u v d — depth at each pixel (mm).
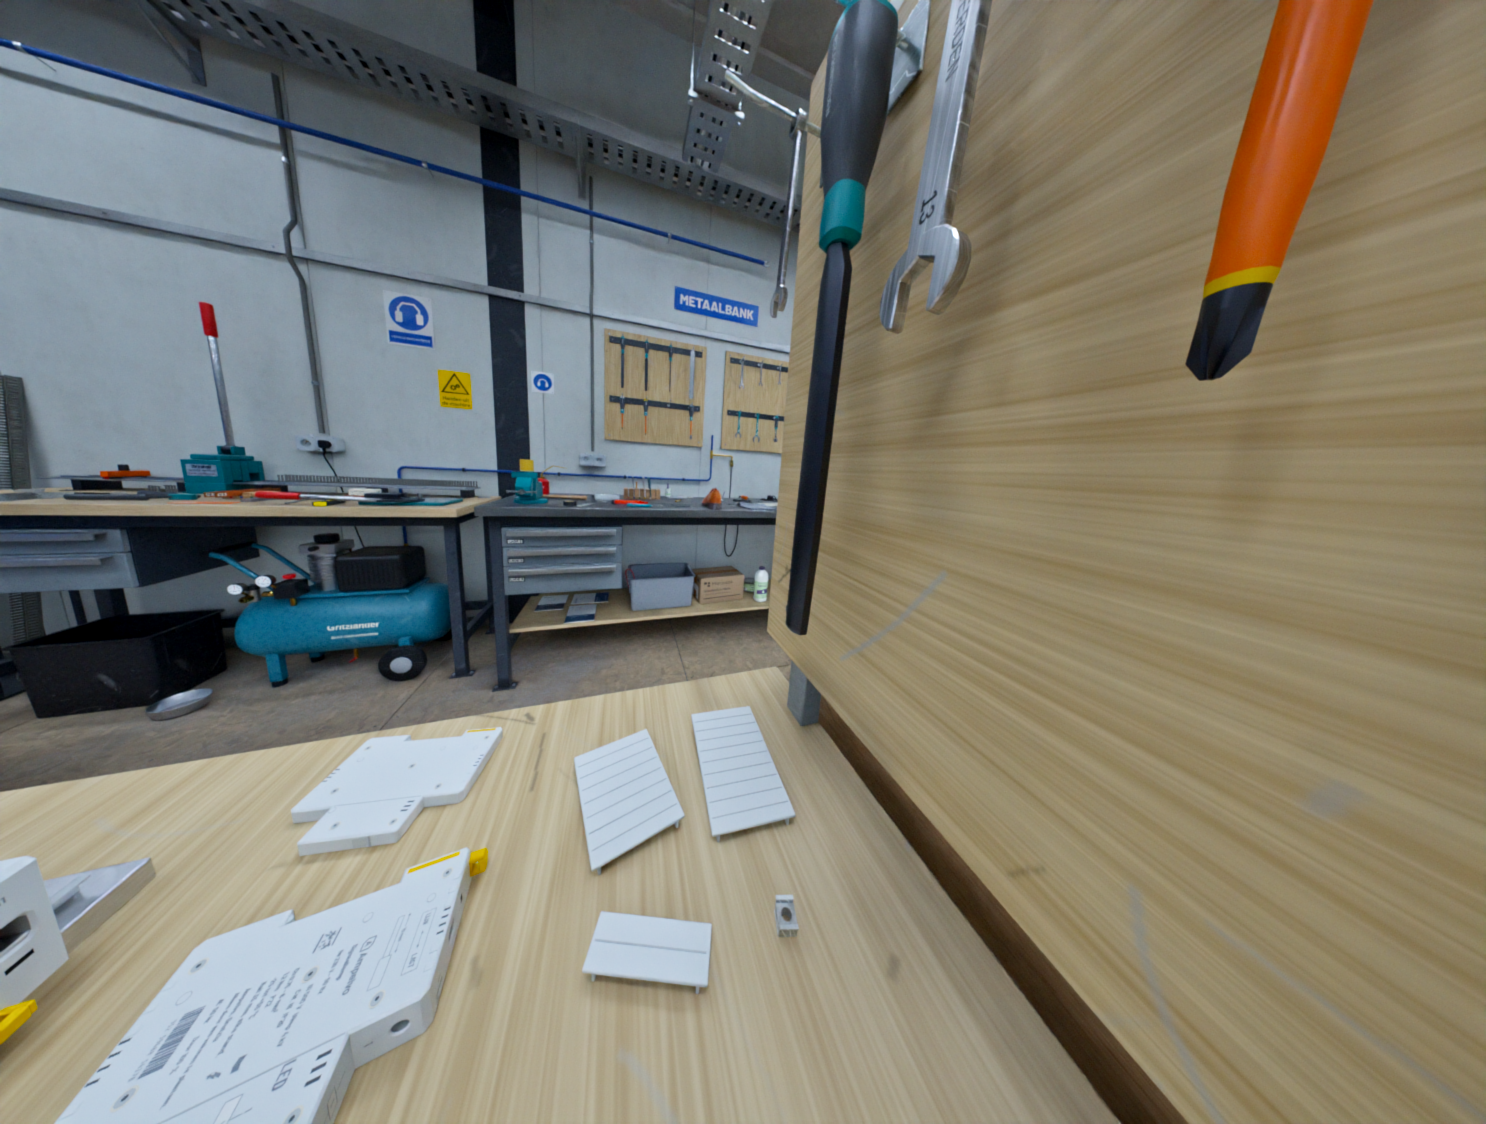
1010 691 111
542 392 1924
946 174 98
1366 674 58
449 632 1840
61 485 1410
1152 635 82
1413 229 55
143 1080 95
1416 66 55
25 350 1324
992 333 118
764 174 2125
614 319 1982
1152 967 81
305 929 127
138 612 1545
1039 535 104
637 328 2033
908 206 153
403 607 1513
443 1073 108
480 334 1788
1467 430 51
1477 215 51
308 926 128
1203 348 51
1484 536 50
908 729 151
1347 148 60
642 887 159
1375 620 58
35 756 1058
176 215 1391
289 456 1624
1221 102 73
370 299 1625
